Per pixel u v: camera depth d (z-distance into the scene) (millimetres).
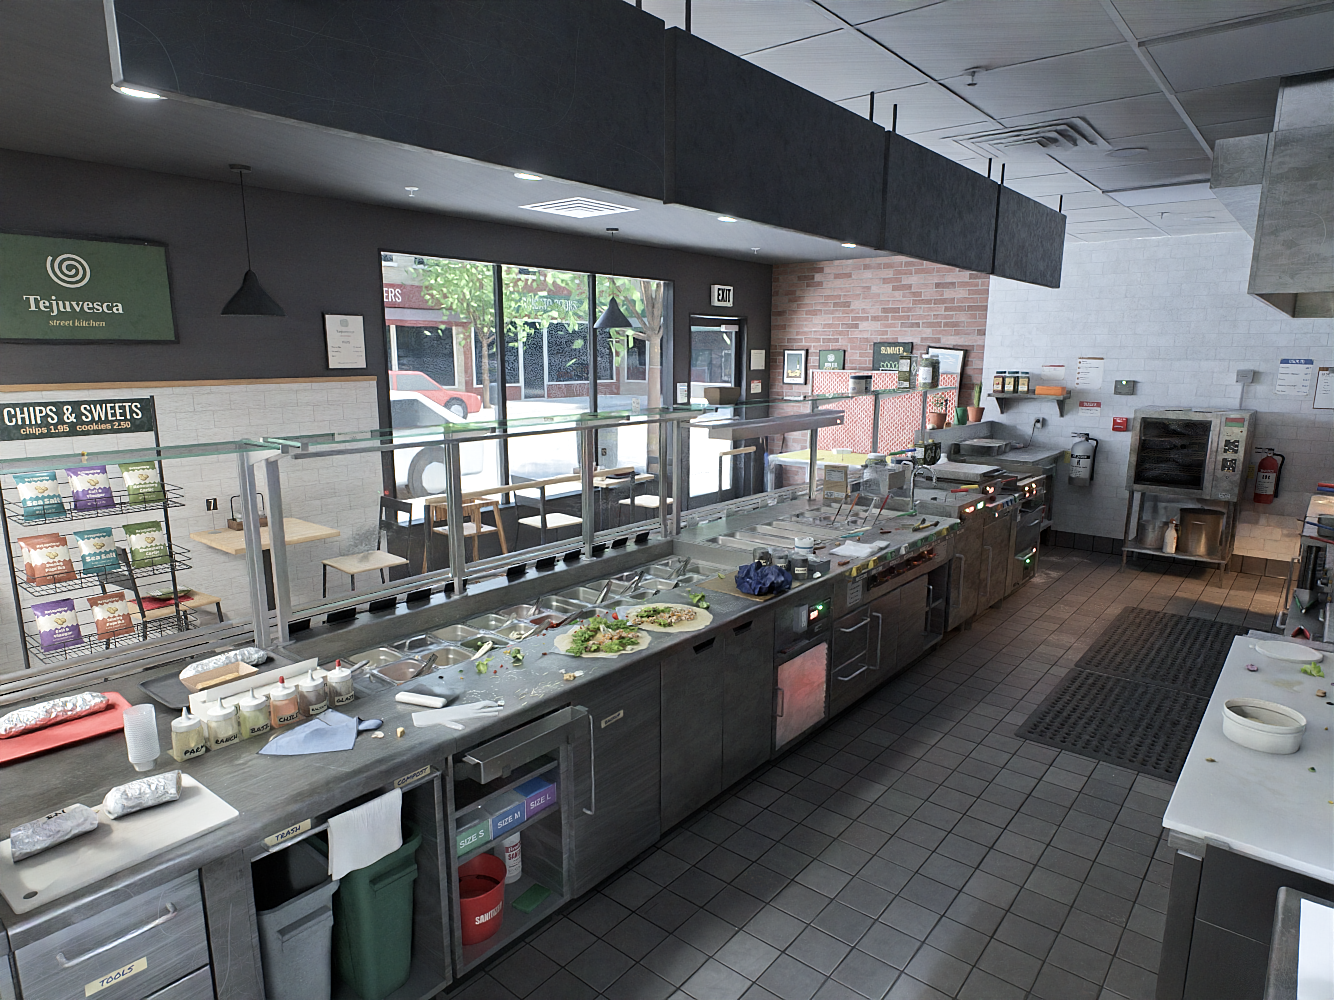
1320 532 4014
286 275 5024
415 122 1577
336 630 2833
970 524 4989
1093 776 3517
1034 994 2326
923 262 8070
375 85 1505
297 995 1929
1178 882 1579
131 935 1509
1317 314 5012
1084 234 6646
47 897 1438
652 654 2646
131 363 4443
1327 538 3975
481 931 2335
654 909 2669
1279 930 1303
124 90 3006
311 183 4721
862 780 3475
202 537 4600
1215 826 1561
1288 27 2342
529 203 5339
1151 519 6835
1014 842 3042
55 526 4270
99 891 1476
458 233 5935
